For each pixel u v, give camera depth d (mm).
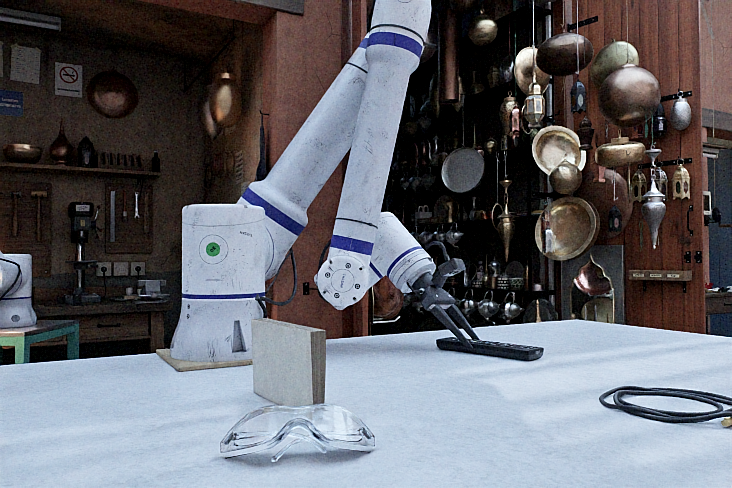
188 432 657
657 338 1377
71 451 594
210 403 786
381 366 1044
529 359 1081
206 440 628
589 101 3714
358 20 2420
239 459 569
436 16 5052
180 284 3911
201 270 1076
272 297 2855
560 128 3724
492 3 4157
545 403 778
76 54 3634
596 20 3681
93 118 3673
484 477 520
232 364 1045
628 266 3510
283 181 1286
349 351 1210
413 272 1235
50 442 624
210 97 3109
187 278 1094
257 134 3077
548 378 936
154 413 737
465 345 1171
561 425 677
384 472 533
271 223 1268
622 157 3113
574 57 3393
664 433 645
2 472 537
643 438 628
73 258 3601
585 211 3548
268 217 1266
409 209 4992
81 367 1048
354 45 2772
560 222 3701
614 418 705
